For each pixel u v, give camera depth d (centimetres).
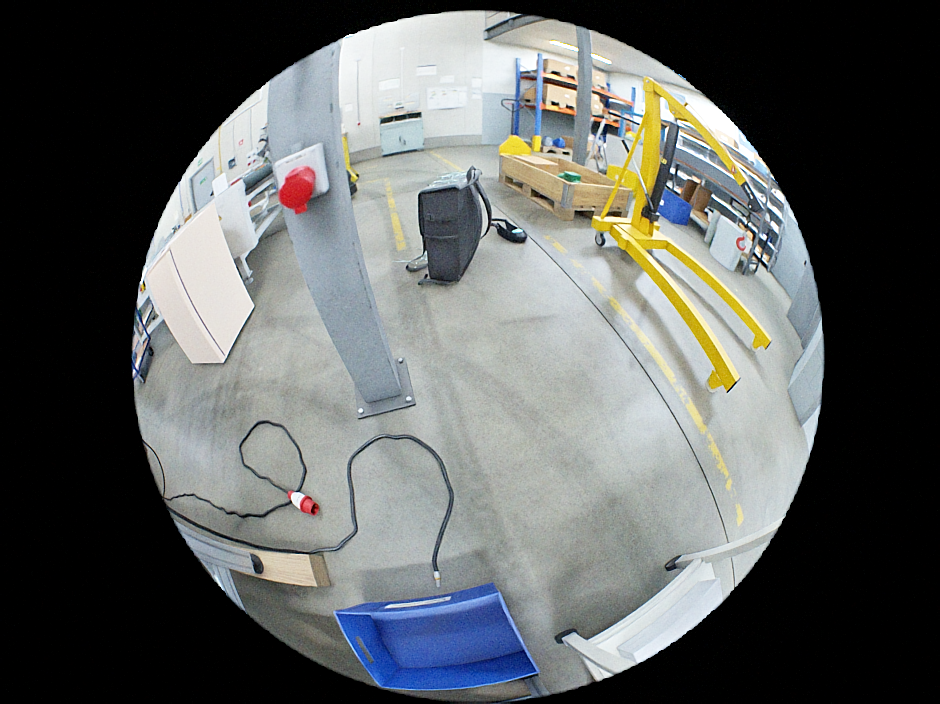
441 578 60.1
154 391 85.2
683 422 90.1
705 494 68.6
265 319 127.9
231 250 120.6
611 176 306.4
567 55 294.7
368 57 231.7
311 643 31.2
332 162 37.1
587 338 118.2
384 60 256.1
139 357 76.7
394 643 41.4
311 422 90.7
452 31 216.8
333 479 77.9
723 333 124.9
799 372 79.3
